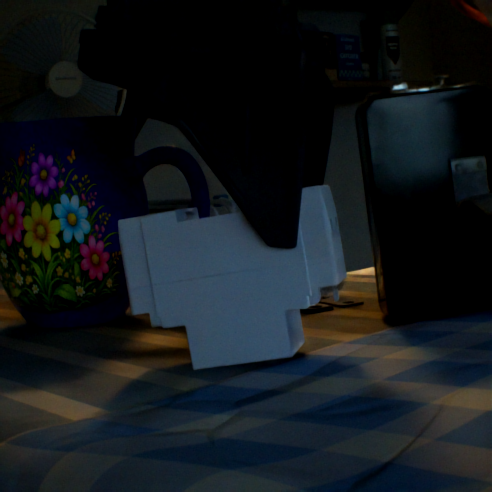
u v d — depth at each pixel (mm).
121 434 309
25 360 460
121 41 392
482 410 306
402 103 468
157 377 401
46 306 537
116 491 258
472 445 271
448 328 452
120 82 396
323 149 437
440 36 3234
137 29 391
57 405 363
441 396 329
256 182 392
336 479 251
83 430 316
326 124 438
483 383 341
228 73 397
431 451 269
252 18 388
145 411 342
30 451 300
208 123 398
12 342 514
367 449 277
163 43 387
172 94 395
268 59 380
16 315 617
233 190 393
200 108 400
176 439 301
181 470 258
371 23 3052
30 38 2005
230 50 380
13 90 2034
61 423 332
